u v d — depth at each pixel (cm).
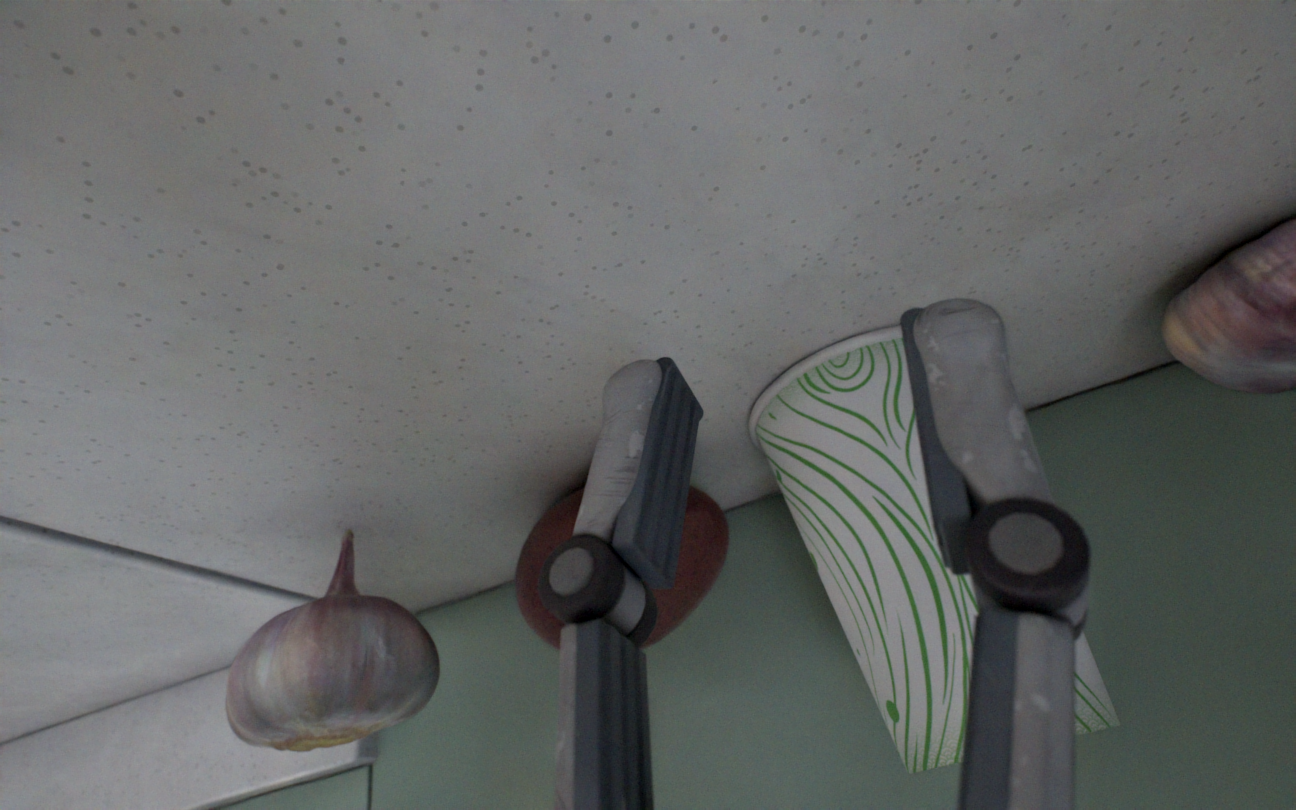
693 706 26.4
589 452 23.1
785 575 27.4
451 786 28.5
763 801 24.1
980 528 7.5
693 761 25.5
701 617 27.9
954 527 7.9
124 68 10.3
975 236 17.5
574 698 8.4
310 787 30.8
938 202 16.2
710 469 26.0
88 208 12.1
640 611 9.9
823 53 12.3
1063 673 6.8
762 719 25.3
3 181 11.4
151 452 18.3
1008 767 6.2
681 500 11.0
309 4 10.0
